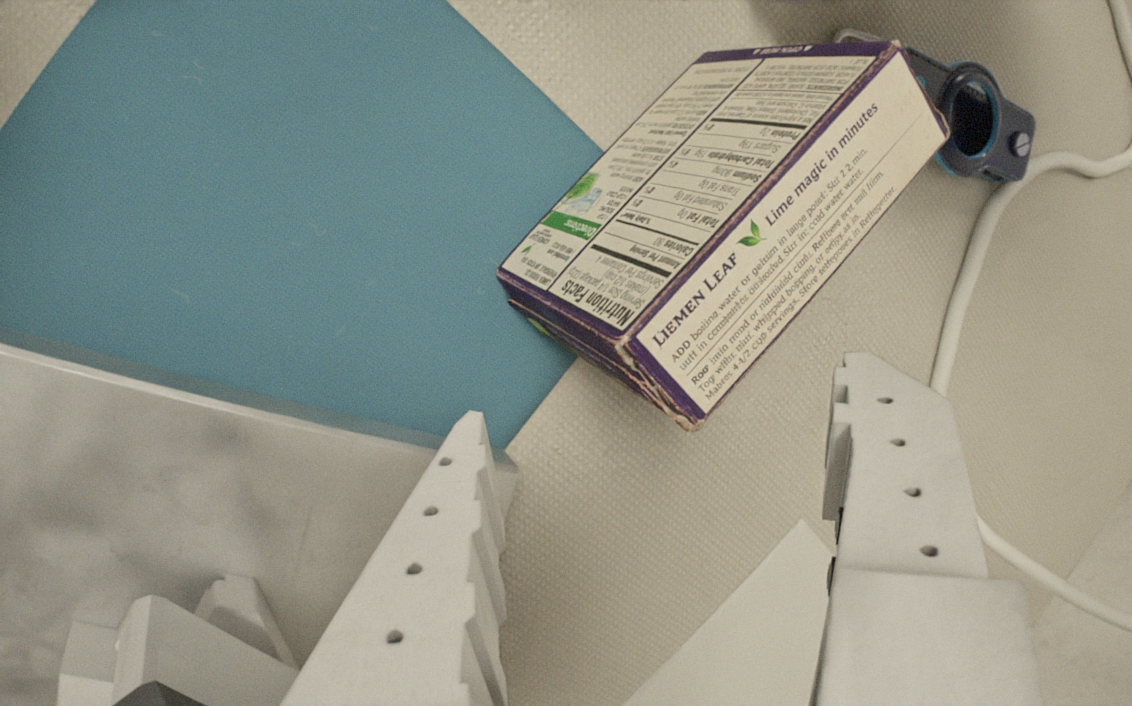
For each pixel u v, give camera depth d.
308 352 0.184
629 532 0.240
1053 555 0.363
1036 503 0.340
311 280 0.180
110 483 0.157
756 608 0.273
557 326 0.170
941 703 0.053
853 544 0.080
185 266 0.166
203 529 0.169
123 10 0.145
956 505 0.083
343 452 0.179
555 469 0.223
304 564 0.182
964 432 0.298
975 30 0.245
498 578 0.100
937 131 0.153
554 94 0.192
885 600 0.062
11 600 0.152
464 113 0.184
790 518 0.268
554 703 0.248
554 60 0.190
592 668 0.250
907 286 0.261
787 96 0.155
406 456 0.186
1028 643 0.056
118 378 0.153
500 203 0.194
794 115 0.148
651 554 0.246
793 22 0.214
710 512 0.252
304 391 0.186
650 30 0.198
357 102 0.173
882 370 0.111
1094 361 0.330
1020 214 0.278
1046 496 0.342
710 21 0.204
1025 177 0.263
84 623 0.161
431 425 0.203
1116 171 0.302
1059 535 0.360
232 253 0.170
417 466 0.188
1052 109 0.272
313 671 0.073
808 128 0.142
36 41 0.139
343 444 0.178
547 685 0.245
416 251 0.188
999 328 0.290
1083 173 0.284
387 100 0.175
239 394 0.173
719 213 0.142
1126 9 0.270
